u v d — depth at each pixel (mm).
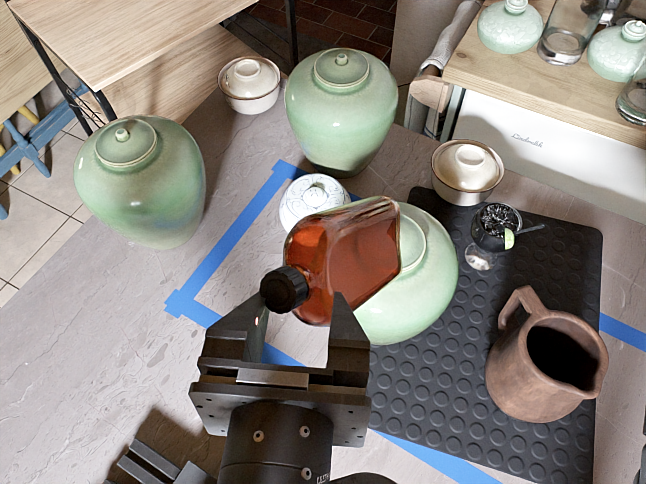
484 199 927
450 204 961
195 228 902
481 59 971
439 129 1317
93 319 857
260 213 962
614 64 883
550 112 927
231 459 272
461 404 772
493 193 977
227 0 1303
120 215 755
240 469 265
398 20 1712
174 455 745
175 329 845
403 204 721
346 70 821
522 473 722
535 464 728
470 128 1090
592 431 749
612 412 766
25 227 1843
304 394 280
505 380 685
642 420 760
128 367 813
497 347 726
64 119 1906
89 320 856
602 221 940
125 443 755
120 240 936
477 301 858
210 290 881
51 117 1890
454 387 785
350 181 997
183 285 886
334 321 329
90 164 762
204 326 847
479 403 772
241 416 286
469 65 963
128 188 743
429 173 1004
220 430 329
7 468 740
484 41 953
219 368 292
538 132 1011
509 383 678
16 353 829
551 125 984
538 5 1052
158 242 853
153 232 807
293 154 1035
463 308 852
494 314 846
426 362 806
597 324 834
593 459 730
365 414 285
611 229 931
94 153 770
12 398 792
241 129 1072
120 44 1222
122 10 1289
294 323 847
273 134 1064
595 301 855
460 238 922
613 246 913
